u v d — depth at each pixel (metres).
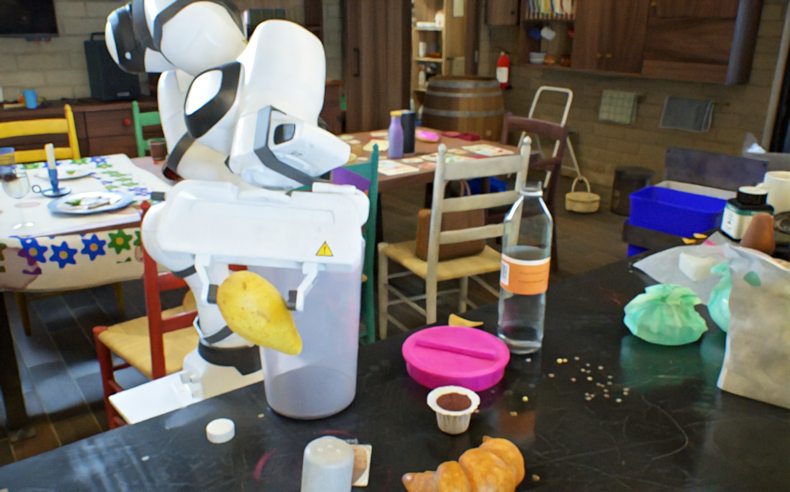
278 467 0.734
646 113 5.195
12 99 4.095
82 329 3.062
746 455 0.757
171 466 0.735
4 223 2.095
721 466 0.739
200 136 0.747
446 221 2.616
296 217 0.663
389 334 3.026
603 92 5.376
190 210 0.661
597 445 0.774
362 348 0.995
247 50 0.731
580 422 0.817
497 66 6.364
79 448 0.765
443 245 2.638
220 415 0.828
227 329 1.064
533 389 0.889
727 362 0.880
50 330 3.049
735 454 0.759
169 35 0.885
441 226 2.615
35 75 4.181
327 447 0.613
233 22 0.924
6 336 2.173
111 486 0.704
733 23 4.248
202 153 1.052
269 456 0.752
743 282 0.847
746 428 0.807
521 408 0.846
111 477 0.717
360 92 5.330
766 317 0.837
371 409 0.842
